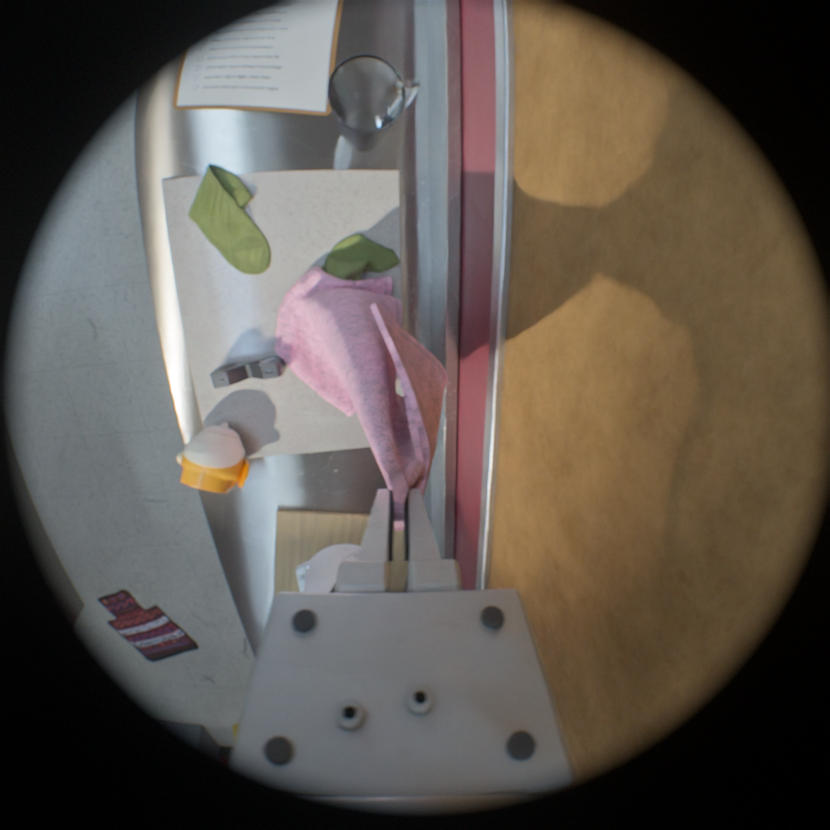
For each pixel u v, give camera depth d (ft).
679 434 0.502
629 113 0.513
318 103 1.525
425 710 0.226
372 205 1.727
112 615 5.642
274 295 1.778
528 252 0.907
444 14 1.237
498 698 0.240
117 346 4.322
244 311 1.774
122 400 4.551
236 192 1.574
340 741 0.211
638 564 0.595
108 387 4.457
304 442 2.065
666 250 0.493
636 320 0.571
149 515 5.162
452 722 0.225
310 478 2.161
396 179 1.706
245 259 1.686
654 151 0.482
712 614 0.440
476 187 1.345
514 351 1.038
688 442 0.487
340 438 2.099
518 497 1.086
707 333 0.443
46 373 4.203
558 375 0.821
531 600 1.034
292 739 0.208
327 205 1.688
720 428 0.434
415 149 1.685
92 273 3.974
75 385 4.349
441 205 1.564
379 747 0.209
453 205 1.505
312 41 1.420
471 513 1.761
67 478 4.715
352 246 1.757
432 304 1.894
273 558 2.302
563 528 0.842
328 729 0.217
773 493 0.362
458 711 0.232
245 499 2.126
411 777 0.192
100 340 4.250
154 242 1.594
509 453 1.129
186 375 1.829
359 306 1.280
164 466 4.965
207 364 1.822
